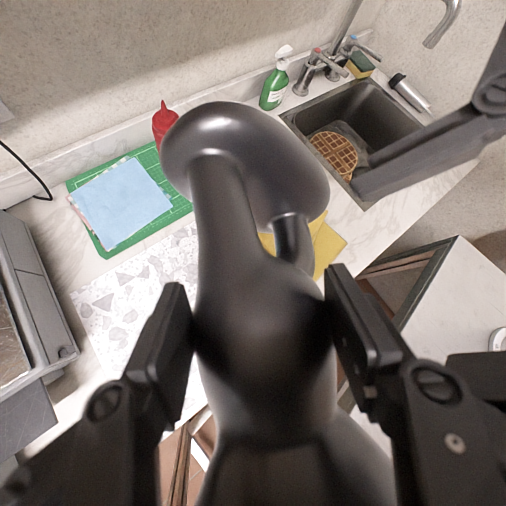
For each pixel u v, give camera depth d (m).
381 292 1.395
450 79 0.674
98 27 0.348
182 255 0.494
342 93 0.764
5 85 0.337
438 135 0.074
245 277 0.093
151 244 0.497
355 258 0.535
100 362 0.407
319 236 0.542
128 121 0.514
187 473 0.729
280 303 0.086
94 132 0.495
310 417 0.075
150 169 0.561
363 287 1.432
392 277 1.261
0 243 0.356
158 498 0.057
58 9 0.305
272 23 0.533
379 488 0.067
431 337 0.472
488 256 0.815
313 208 0.176
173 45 0.442
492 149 0.671
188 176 0.132
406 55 0.735
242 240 0.104
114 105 0.472
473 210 0.788
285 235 0.167
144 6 0.361
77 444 0.051
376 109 0.812
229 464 0.072
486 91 0.064
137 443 0.061
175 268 0.483
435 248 0.613
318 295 0.097
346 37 0.733
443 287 0.516
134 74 0.443
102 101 0.449
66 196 0.511
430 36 0.458
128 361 0.075
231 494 0.067
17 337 0.301
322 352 0.084
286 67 0.572
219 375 0.082
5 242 0.370
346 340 0.075
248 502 0.065
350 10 0.554
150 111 0.531
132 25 0.373
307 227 0.173
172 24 0.409
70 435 0.058
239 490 0.067
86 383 0.393
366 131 0.884
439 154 0.068
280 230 0.173
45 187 0.462
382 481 0.069
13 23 0.290
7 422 0.305
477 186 0.746
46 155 0.461
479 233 0.806
